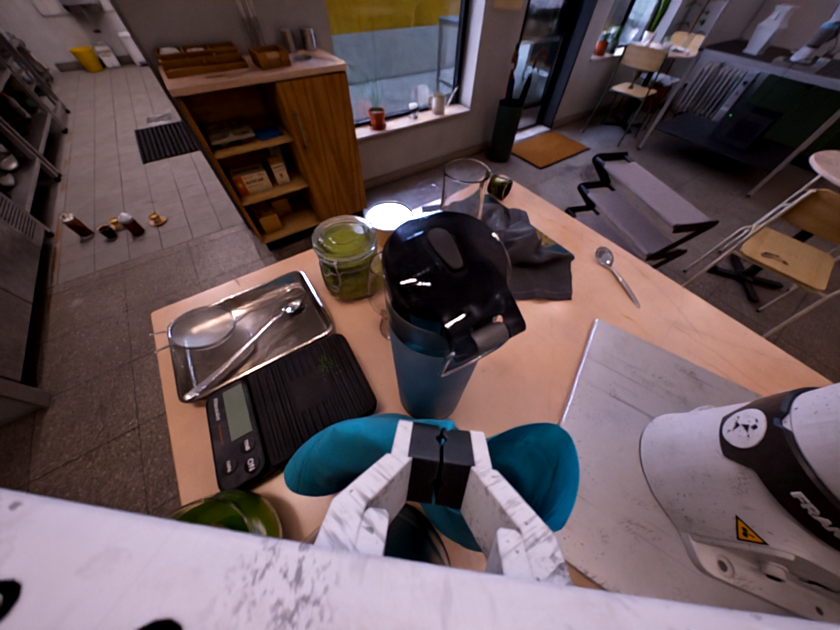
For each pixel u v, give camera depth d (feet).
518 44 7.133
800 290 6.044
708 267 4.878
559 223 1.911
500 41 7.124
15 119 8.547
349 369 1.133
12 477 3.573
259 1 4.319
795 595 0.780
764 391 1.226
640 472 0.985
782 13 6.790
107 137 9.340
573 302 1.497
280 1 4.448
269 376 1.103
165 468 3.702
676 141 10.540
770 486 0.657
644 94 9.171
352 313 1.409
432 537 0.725
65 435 3.894
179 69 3.873
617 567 0.831
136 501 3.477
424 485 0.263
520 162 9.097
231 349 1.266
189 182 7.821
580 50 8.920
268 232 5.989
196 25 4.120
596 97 11.154
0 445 3.787
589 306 1.484
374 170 7.595
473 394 1.180
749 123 8.186
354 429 0.575
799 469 0.606
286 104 4.418
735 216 7.666
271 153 5.476
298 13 4.663
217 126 4.783
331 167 5.555
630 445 1.038
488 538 0.230
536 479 0.539
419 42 13.597
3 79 7.478
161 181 7.814
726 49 7.667
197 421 1.081
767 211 7.876
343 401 1.053
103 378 4.402
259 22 4.475
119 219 6.097
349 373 1.119
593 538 0.871
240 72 4.059
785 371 1.288
